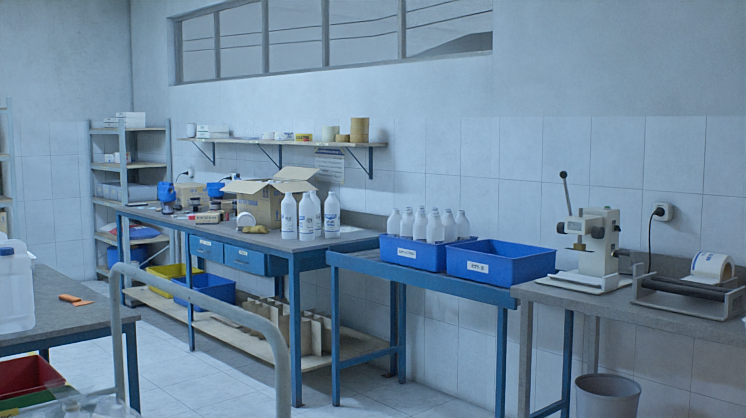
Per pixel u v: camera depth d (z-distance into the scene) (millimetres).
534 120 3192
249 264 3773
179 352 4448
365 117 3879
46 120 6114
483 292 2778
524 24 3188
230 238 3938
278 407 1240
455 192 3597
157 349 4504
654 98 2747
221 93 5331
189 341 4457
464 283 2851
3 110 5407
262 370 4128
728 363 2603
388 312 4069
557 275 2691
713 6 2538
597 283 2494
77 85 6268
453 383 3717
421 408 3570
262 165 4969
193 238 4255
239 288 5362
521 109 3241
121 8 6471
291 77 4614
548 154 3149
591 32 2933
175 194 4730
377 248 3734
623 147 2867
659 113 2736
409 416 3472
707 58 2573
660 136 2741
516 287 2580
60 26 6118
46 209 6182
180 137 5918
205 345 4592
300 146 4599
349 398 3705
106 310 2487
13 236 6012
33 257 3073
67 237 6329
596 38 2917
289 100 4652
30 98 6006
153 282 1612
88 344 4594
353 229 4057
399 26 3906
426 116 3709
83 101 6318
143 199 5988
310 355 3801
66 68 6188
